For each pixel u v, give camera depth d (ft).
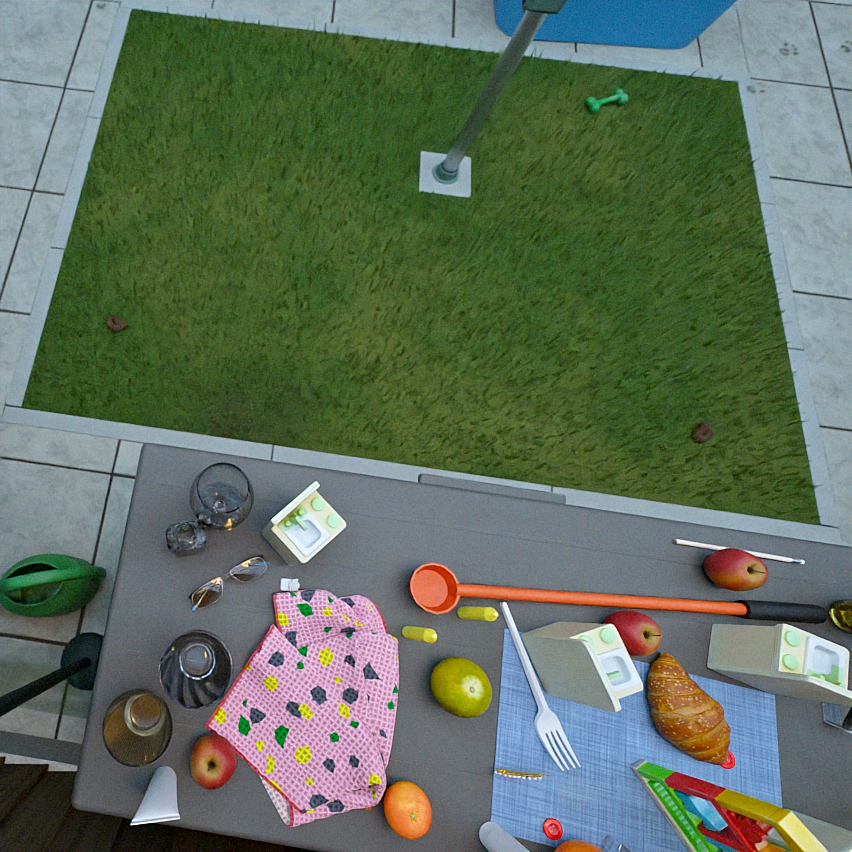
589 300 5.123
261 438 4.671
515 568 2.494
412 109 5.805
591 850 2.016
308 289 5.122
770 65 6.066
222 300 5.075
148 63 5.958
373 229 5.332
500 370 4.893
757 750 2.277
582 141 5.701
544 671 2.290
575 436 4.712
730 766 2.247
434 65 5.998
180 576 2.465
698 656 2.390
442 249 5.275
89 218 5.333
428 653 2.379
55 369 4.783
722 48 6.135
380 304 5.000
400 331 5.000
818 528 4.497
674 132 5.753
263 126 5.710
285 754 2.212
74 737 3.966
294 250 5.180
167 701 2.309
